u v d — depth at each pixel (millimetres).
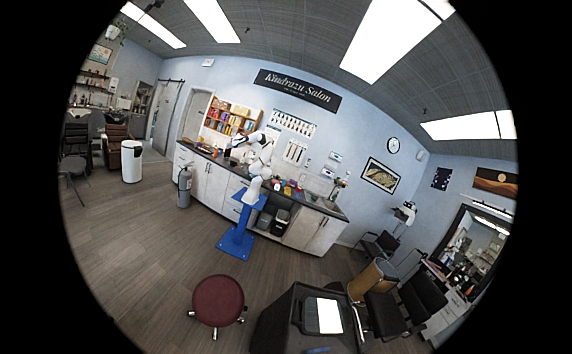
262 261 1178
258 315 572
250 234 1518
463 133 528
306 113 1716
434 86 517
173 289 429
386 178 1749
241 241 1325
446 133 814
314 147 1805
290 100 1698
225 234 1303
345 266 1495
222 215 1584
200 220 1293
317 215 1357
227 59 1613
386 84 1001
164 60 1643
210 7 475
